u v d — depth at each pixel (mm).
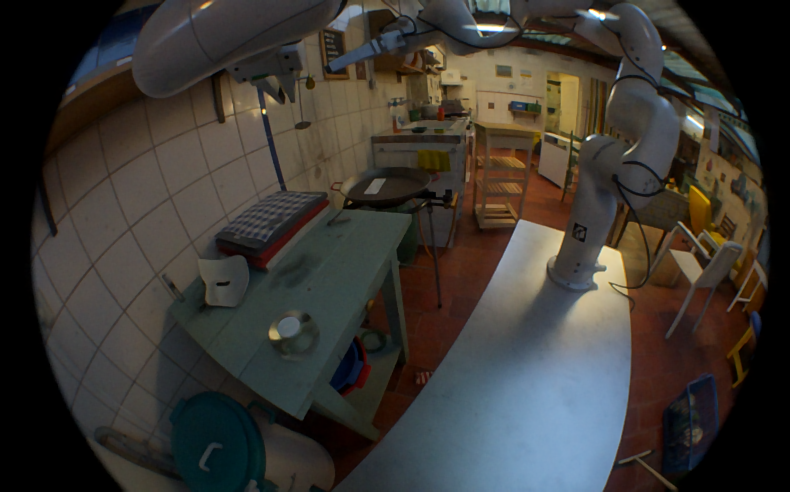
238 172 626
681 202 919
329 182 1141
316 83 869
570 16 191
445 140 1353
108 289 222
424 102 2661
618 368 235
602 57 2410
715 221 1066
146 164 308
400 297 818
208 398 382
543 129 4185
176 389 384
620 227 1843
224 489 186
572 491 110
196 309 411
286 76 214
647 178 182
